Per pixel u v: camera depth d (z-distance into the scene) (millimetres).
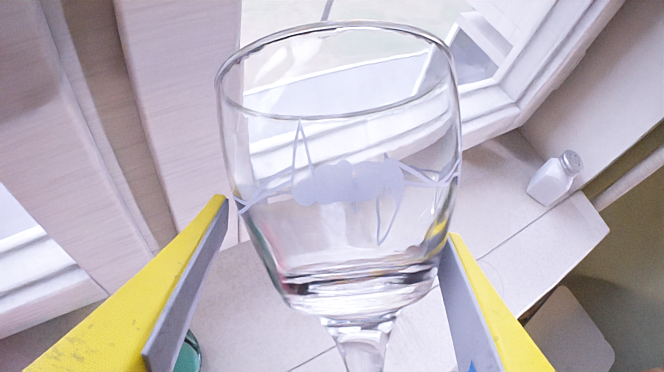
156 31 154
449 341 445
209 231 96
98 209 231
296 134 84
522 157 641
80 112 180
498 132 571
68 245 243
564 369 946
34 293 280
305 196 86
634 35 433
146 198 293
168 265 80
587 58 511
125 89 197
